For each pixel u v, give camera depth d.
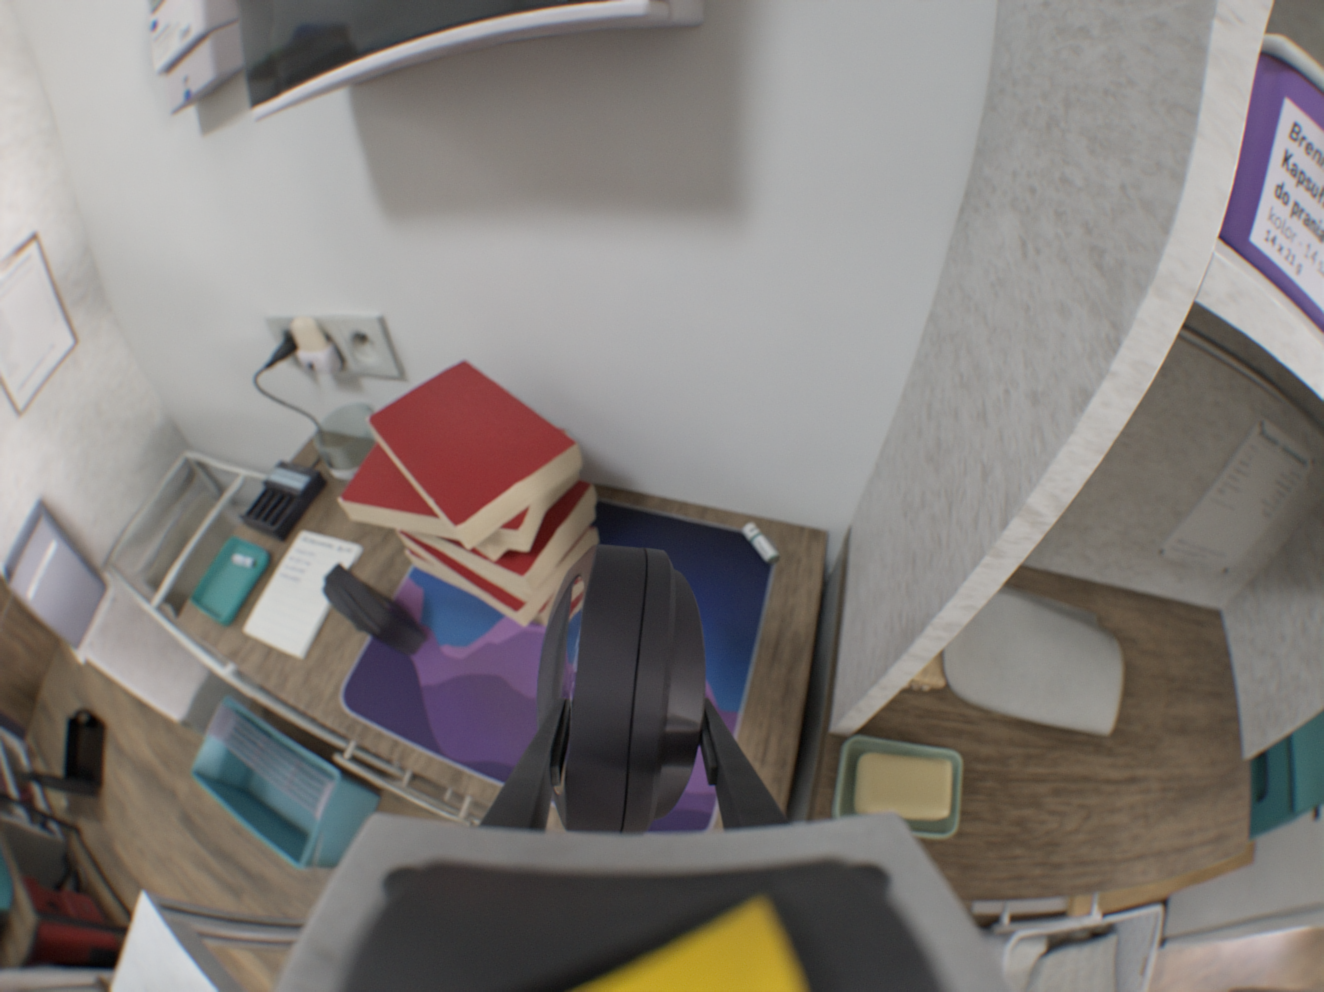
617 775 0.109
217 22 0.158
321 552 0.521
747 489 0.538
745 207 0.316
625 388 0.475
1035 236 0.162
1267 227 0.078
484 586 0.445
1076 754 0.357
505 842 0.054
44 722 0.864
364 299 0.460
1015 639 0.434
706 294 0.378
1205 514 0.348
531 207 0.351
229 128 0.295
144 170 0.320
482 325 0.456
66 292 0.419
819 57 0.223
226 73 0.217
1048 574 0.484
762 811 0.088
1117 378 0.114
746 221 0.324
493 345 0.472
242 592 0.474
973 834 0.327
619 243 0.361
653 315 0.406
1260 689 0.308
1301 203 0.056
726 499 0.559
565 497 0.443
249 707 1.183
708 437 0.496
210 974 0.182
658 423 0.499
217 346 0.585
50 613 0.439
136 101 0.219
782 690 0.438
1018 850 0.311
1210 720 0.344
